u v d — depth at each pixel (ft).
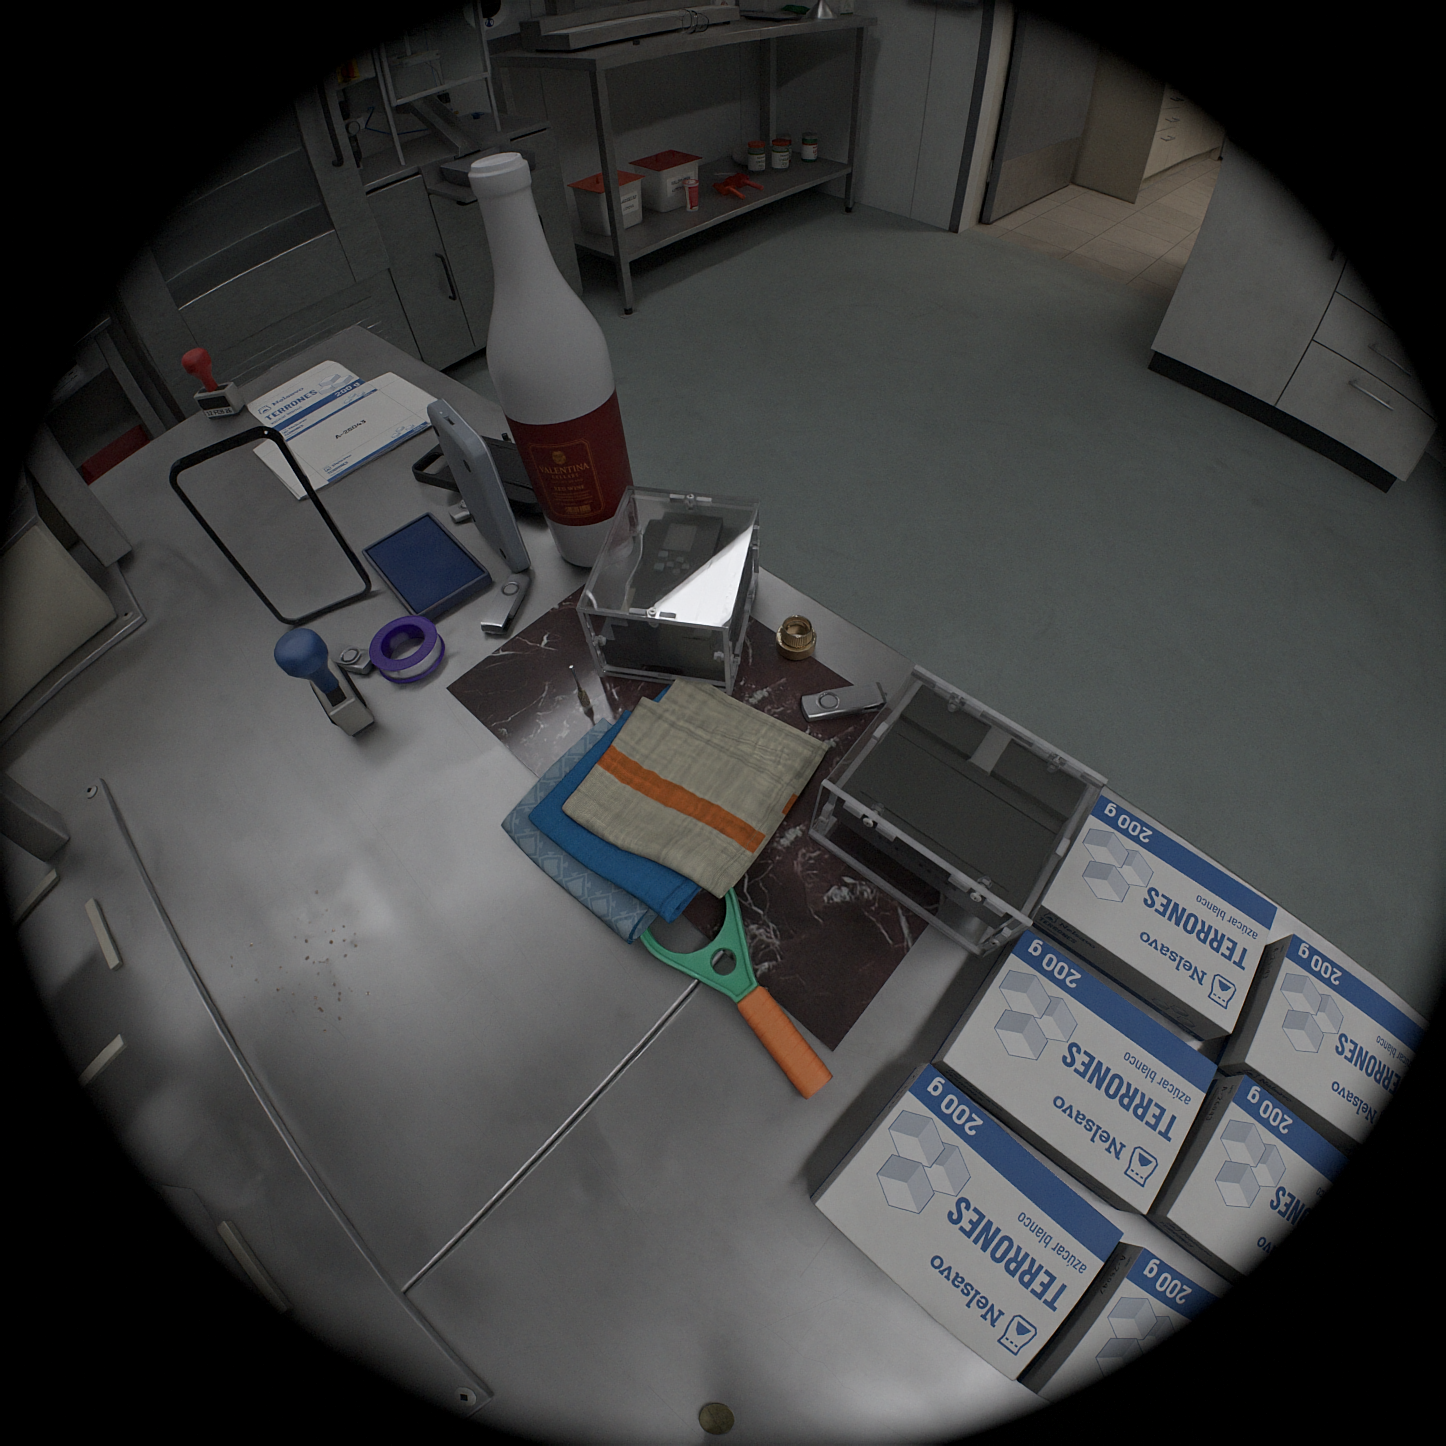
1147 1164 0.931
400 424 2.171
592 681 1.566
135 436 5.579
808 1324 0.910
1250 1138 0.935
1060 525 5.872
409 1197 1.008
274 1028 1.154
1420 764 4.452
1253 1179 0.898
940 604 5.369
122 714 1.556
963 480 6.221
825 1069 1.086
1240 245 5.667
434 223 5.979
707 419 6.813
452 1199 1.009
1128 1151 0.944
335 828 1.381
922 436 6.606
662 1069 1.126
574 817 1.307
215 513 1.983
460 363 7.623
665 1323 0.914
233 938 1.247
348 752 1.485
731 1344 0.896
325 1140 1.051
